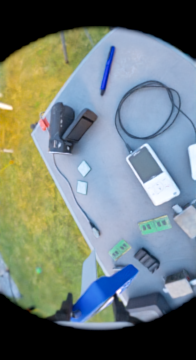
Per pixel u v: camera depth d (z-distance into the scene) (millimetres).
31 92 1475
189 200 252
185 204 256
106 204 351
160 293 284
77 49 1092
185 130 247
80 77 369
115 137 326
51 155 451
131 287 327
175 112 254
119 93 312
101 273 1101
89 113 313
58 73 1228
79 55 1084
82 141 379
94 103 350
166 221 276
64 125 357
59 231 1323
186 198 255
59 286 1429
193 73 226
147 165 263
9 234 1989
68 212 1261
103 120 340
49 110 445
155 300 264
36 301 1836
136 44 277
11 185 1831
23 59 1579
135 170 276
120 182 327
